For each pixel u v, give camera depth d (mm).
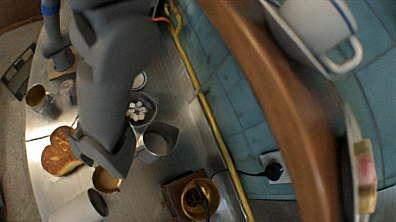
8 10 616
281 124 78
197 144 547
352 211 52
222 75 425
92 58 91
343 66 80
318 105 92
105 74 98
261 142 351
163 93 571
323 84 129
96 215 263
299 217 261
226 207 489
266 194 357
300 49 73
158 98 553
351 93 159
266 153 337
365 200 56
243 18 90
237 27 88
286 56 97
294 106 71
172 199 339
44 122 338
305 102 80
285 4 83
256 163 376
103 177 371
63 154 303
